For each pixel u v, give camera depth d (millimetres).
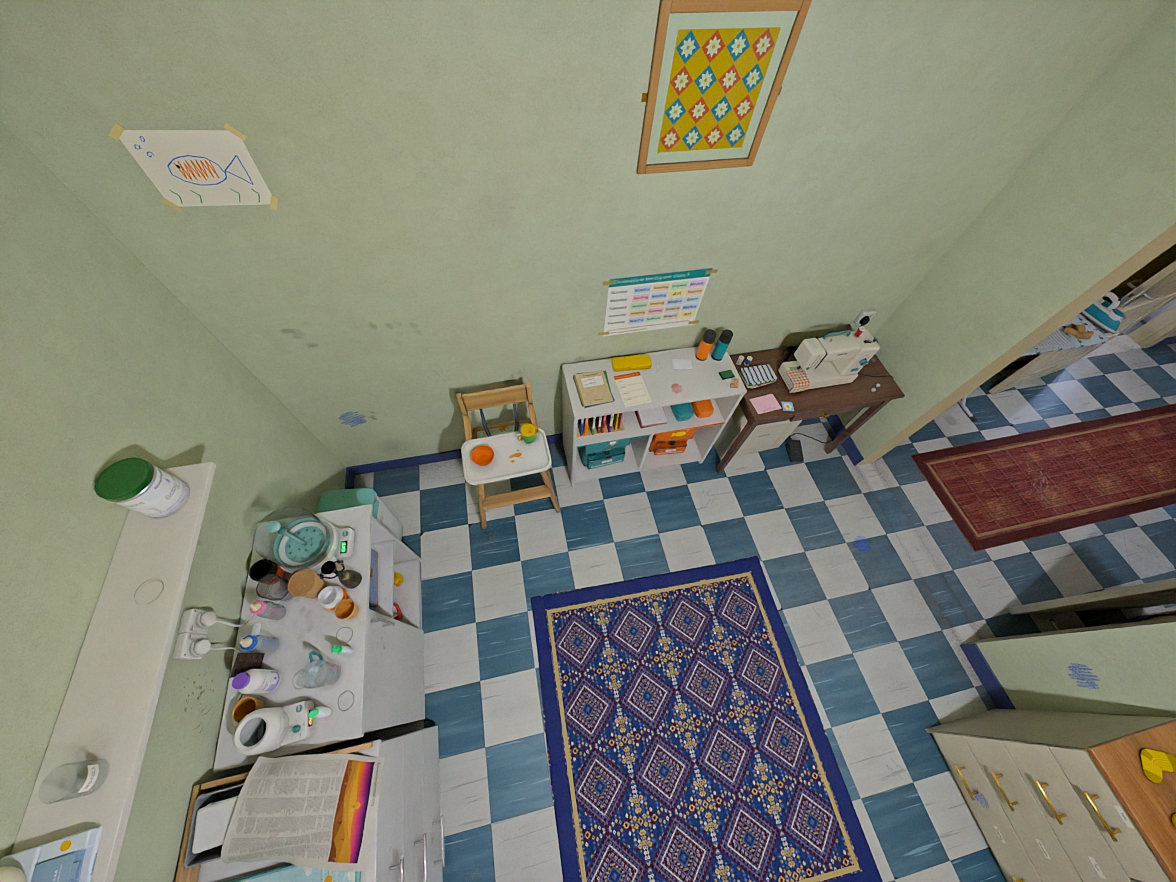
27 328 1062
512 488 2863
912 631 2508
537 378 2406
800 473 3014
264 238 1453
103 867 869
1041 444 3224
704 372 2331
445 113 1258
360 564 1718
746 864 1960
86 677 1033
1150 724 1632
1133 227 1556
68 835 891
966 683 2381
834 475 3017
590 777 2097
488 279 1779
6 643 923
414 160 1346
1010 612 2575
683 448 2886
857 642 2465
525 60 1192
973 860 2002
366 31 1077
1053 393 3491
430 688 2261
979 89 1526
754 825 2031
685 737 2196
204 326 1685
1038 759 1712
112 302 1304
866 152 1644
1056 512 2939
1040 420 3343
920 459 3109
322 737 1428
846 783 2130
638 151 1465
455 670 2308
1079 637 1914
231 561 1626
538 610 2476
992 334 2064
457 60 1161
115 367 1280
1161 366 3699
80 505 1119
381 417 2414
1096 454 3199
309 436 2369
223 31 1026
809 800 2088
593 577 2589
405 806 1583
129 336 1344
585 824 2008
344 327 1835
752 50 1276
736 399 2366
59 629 1026
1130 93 1512
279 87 1133
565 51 1193
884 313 2564
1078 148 1665
